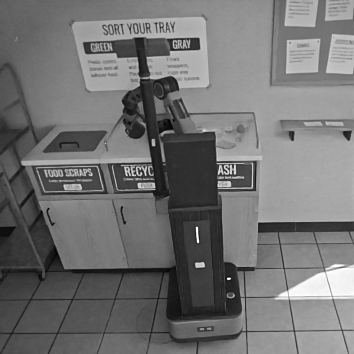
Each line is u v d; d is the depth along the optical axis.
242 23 2.320
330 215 3.212
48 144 2.433
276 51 2.400
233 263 2.763
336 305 2.622
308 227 3.284
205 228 1.851
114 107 2.645
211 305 2.189
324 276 2.856
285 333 2.440
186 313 2.221
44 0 2.233
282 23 2.308
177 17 2.299
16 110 2.651
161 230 2.580
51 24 2.315
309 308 2.605
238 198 2.423
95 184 2.363
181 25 2.325
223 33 2.355
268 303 2.649
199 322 2.230
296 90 2.573
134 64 2.467
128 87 2.559
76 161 2.248
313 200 3.120
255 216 2.509
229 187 2.378
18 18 2.291
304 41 2.370
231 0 2.242
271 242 3.196
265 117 2.692
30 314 2.604
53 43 2.384
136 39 1.448
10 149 2.737
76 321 2.548
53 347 2.381
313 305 2.626
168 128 2.556
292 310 2.594
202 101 2.622
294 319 2.530
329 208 3.168
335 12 2.266
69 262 2.757
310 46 2.388
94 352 2.348
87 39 2.370
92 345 2.390
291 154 2.868
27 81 2.529
